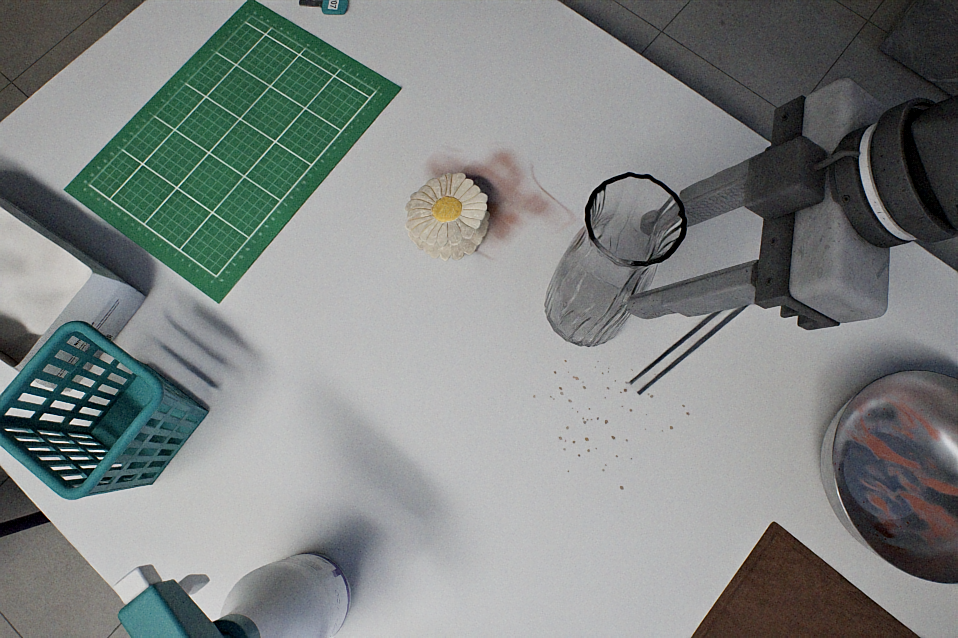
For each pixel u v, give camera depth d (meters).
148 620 0.301
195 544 0.534
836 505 0.492
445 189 0.591
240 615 0.359
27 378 0.462
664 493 0.547
